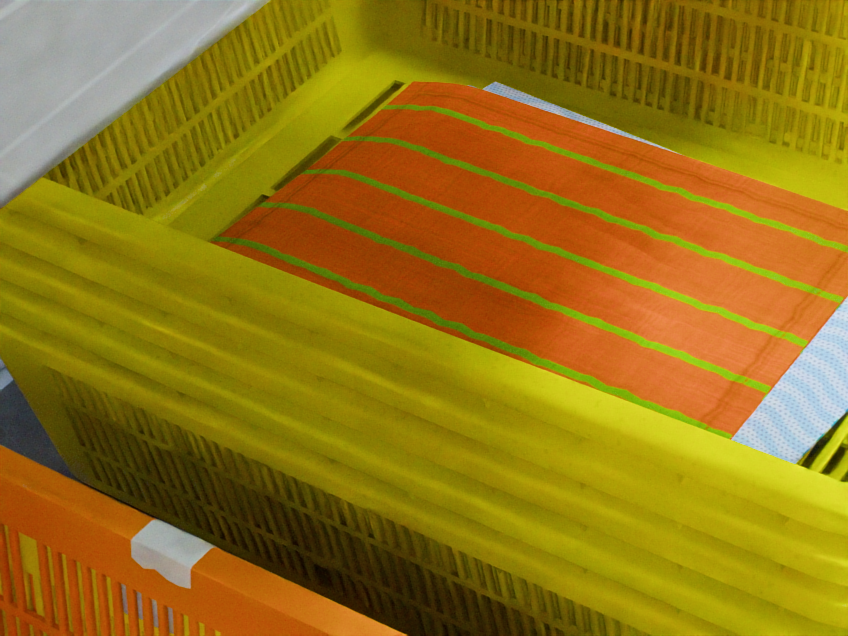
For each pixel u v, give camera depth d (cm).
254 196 80.4
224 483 70.6
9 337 69.7
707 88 80.2
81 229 62.9
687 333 70.3
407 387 58.1
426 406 57.8
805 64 77.1
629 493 54.6
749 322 70.6
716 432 66.3
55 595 58.1
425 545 64.8
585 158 79.1
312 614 51.4
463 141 80.6
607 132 80.5
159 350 65.5
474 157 79.6
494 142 80.4
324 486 63.5
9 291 68.3
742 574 53.9
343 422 60.8
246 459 68.7
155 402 66.6
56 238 64.6
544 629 64.5
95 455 75.7
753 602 55.2
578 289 72.6
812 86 77.3
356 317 57.7
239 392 63.7
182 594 53.9
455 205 77.2
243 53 82.3
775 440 66.1
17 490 56.2
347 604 72.0
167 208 79.7
